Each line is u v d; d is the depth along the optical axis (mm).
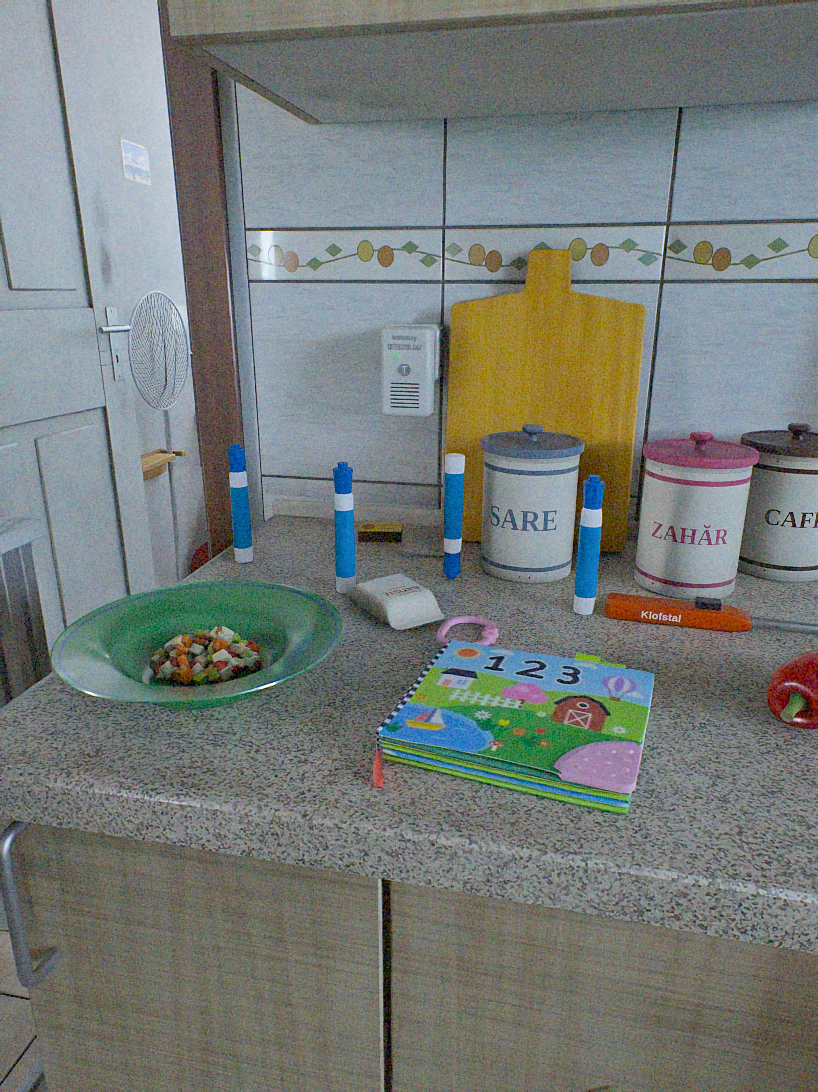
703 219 836
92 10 2107
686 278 857
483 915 497
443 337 929
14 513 1727
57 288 1789
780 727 548
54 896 578
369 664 635
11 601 806
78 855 559
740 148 809
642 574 797
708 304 861
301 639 612
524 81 702
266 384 1003
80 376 1881
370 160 890
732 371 877
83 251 1863
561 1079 527
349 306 948
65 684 603
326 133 891
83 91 1810
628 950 481
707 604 698
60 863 566
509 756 476
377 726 546
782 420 883
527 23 558
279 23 576
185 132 911
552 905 433
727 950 465
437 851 438
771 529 807
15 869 578
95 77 2135
